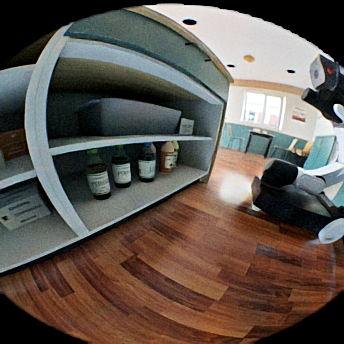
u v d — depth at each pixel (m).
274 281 0.183
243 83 2.206
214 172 1.135
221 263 0.302
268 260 0.281
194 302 0.164
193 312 0.128
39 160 0.136
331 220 0.261
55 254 0.231
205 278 0.249
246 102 2.564
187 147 0.840
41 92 0.077
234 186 0.874
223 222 0.504
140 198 0.469
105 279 0.213
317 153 0.921
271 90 1.864
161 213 0.545
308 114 1.565
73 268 0.215
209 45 0.856
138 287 0.208
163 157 0.665
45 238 0.206
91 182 0.373
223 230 0.456
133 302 0.154
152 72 0.237
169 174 0.725
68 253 0.263
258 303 0.115
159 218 0.512
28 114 0.084
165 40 0.113
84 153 0.655
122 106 0.301
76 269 0.216
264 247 0.346
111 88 0.414
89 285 0.176
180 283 0.233
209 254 0.342
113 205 0.409
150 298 0.175
